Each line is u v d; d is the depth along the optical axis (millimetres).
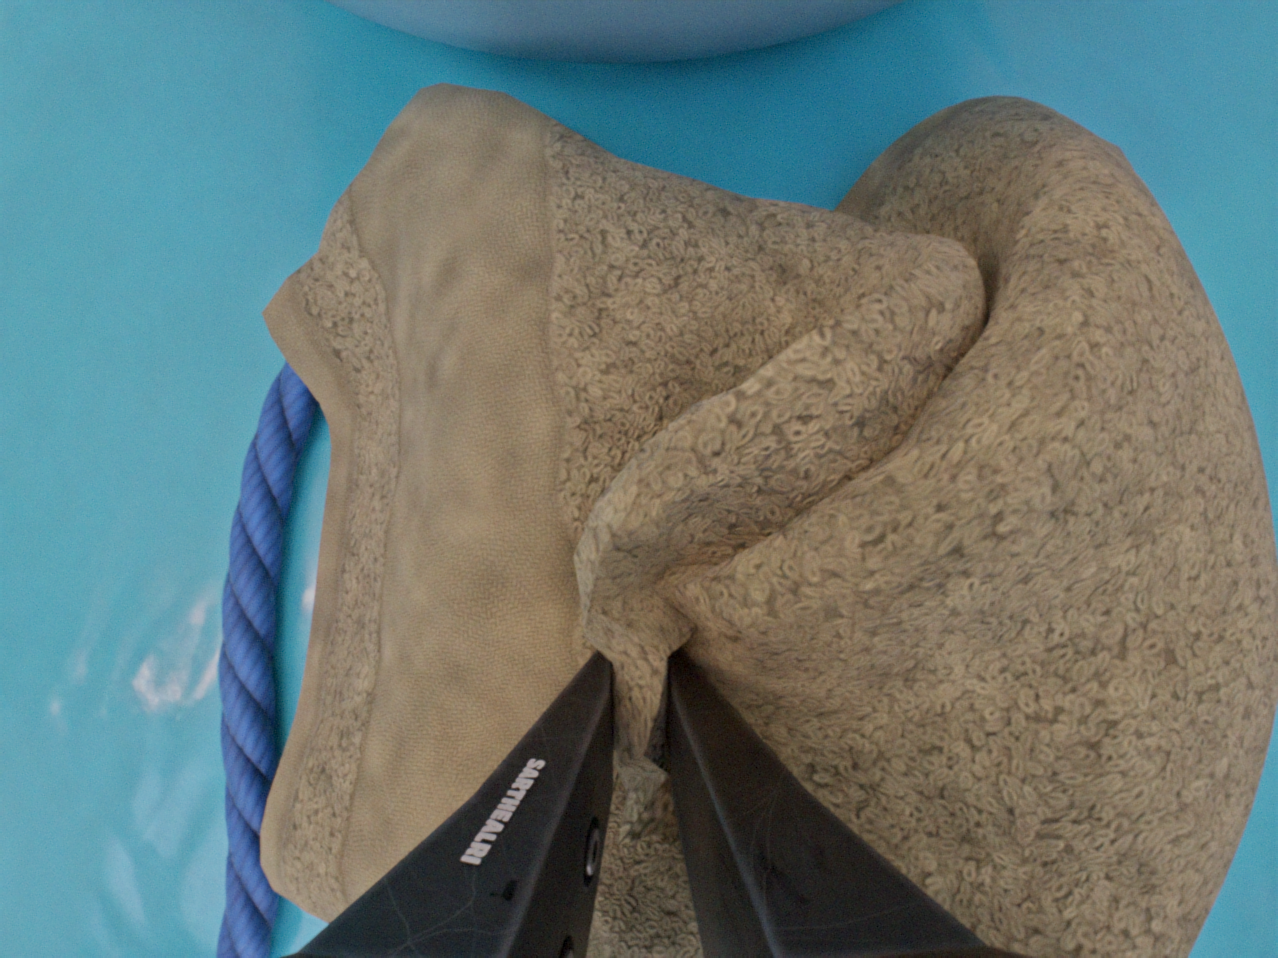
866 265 108
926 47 162
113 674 145
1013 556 76
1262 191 154
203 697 143
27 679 145
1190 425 78
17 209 164
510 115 116
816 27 130
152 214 162
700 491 85
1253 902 129
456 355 111
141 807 140
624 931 96
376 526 132
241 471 151
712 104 161
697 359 107
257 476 139
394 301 126
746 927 56
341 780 115
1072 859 78
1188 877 76
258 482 139
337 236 130
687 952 95
